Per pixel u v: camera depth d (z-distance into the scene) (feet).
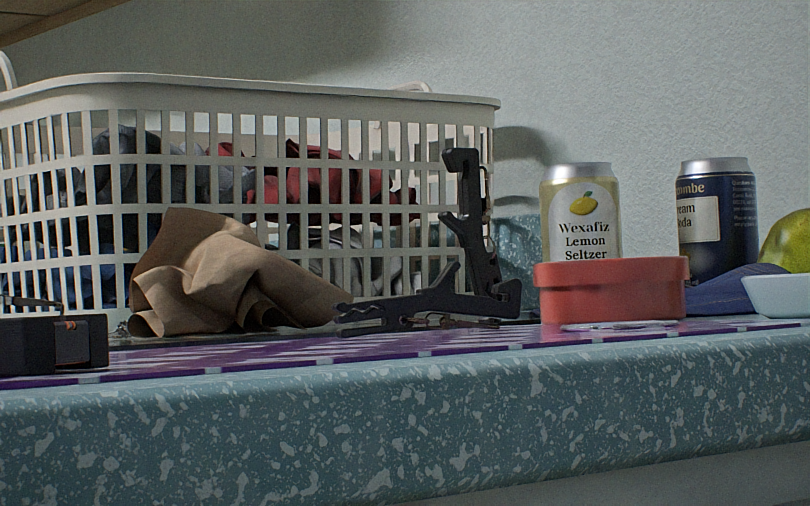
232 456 1.300
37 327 1.493
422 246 5.014
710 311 2.957
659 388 1.633
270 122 6.671
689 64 4.848
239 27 6.851
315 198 5.246
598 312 2.691
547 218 4.160
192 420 1.278
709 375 1.684
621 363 1.607
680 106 4.879
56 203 4.399
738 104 4.701
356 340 2.238
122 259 4.315
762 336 1.788
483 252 2.692
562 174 4.135
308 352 1.806
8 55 8.702
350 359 1.590
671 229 4.915
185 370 1.468
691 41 4.841
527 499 1.619
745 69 4.678
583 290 2.702
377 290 5.118
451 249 5.096
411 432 1.421
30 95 4.471
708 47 4.788
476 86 5.630
